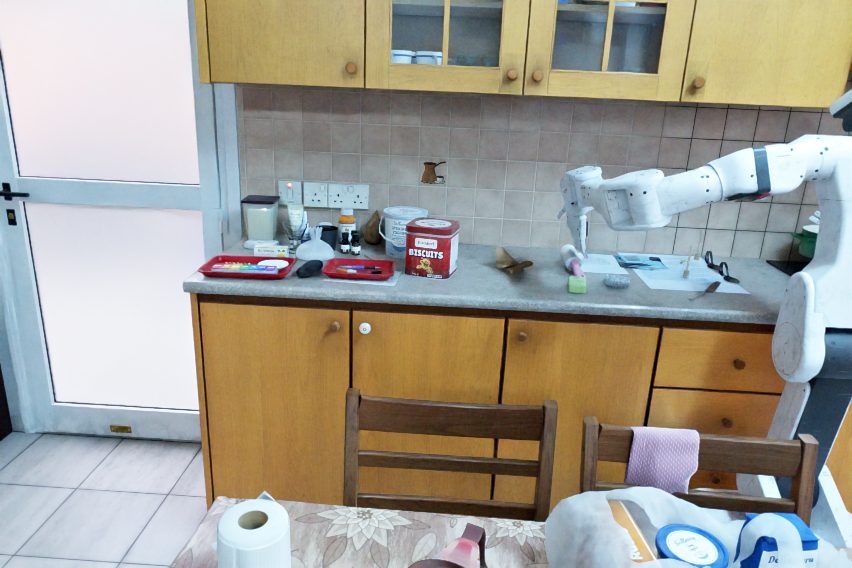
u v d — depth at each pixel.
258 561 0.839
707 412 1.841
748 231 2.265
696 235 2.278
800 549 0.856
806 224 2.247
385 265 1.975
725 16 1.744
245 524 0.892
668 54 1.781
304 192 2.273
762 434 1.854
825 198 1.448
